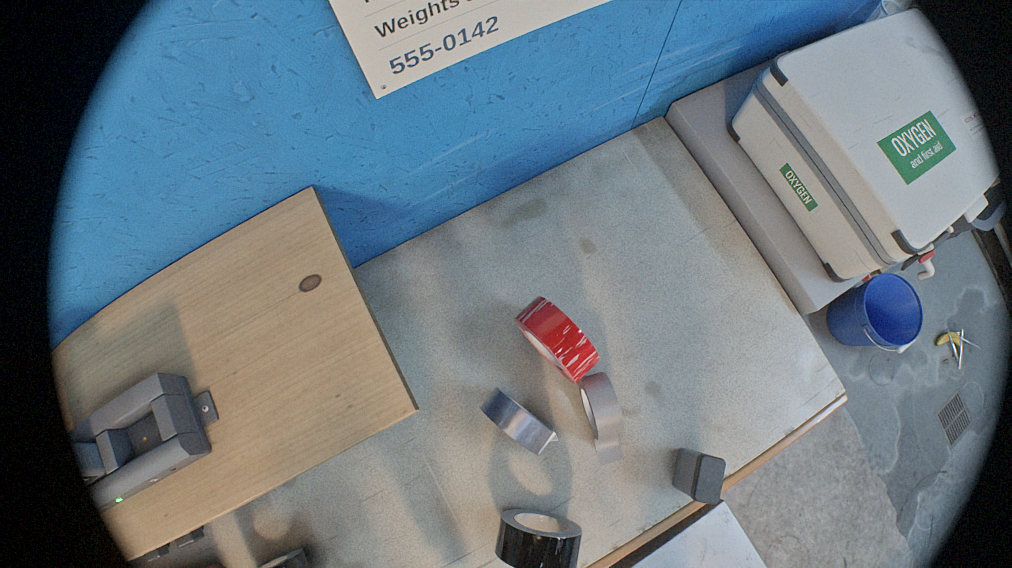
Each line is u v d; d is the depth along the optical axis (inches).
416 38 14.13
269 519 23.96
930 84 22.51
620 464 25.09
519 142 24.46
